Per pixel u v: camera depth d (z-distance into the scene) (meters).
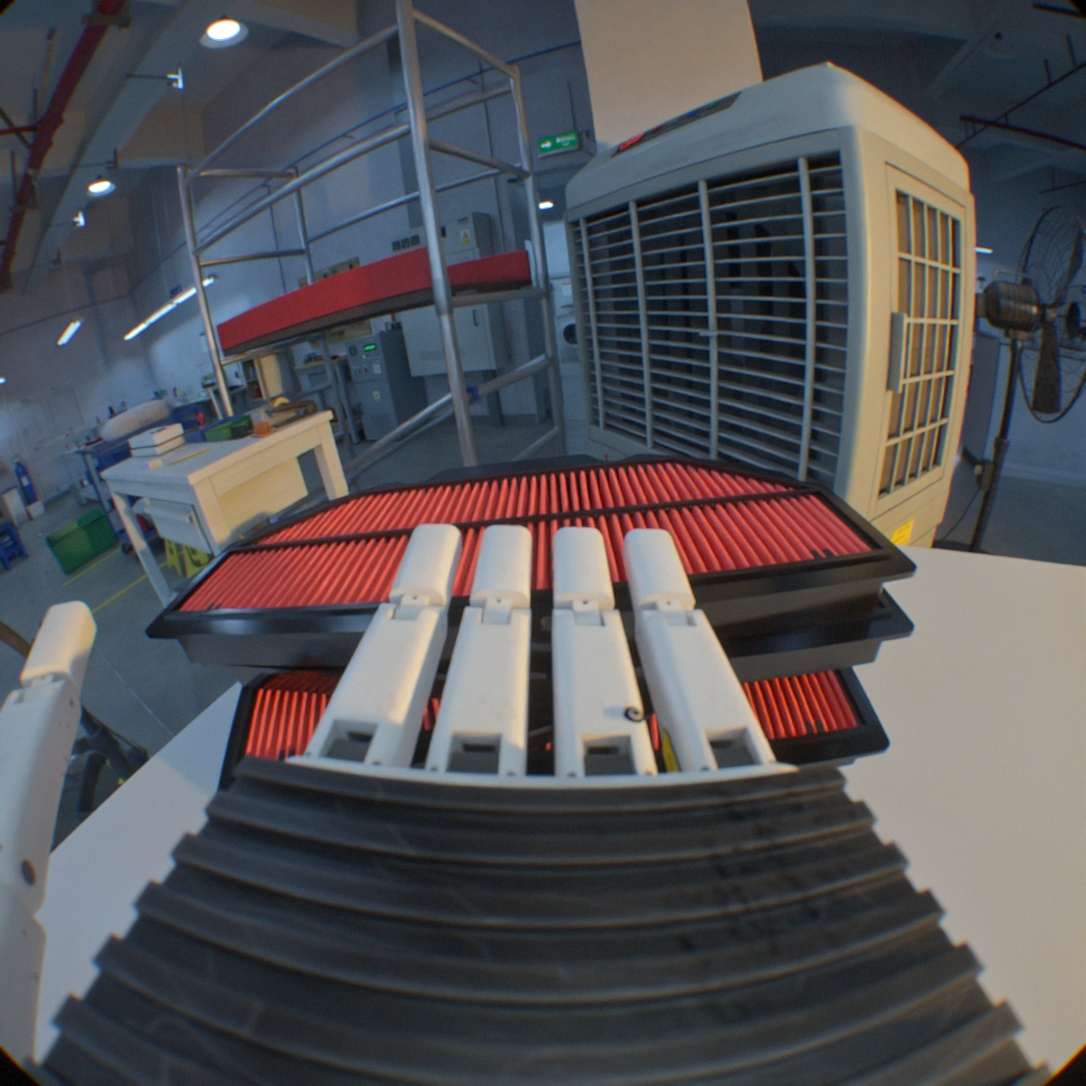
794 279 0.596
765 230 0.753
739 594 0.141
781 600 0.153
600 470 0.249
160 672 1.562
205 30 1.454
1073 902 0.104
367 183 3.503
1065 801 0.159
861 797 0.229
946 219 0.529
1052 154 3.188
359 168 3.448
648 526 0.199
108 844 0.221
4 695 1.364
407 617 0.102
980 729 0.238
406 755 0.072
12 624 1.994
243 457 1.063
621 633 0.096
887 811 0.214
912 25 1.937
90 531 2.756
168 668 1.585
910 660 0.316
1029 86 2.418
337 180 3.587
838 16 2.220
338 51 2.829
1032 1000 0.075
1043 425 1.929
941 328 0.656
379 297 1.234
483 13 2.332
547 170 2.939
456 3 2.325
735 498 0.197
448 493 0.249
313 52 2.888
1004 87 2.775
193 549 2.141
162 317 5.817
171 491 1.036
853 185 0.428
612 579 0.161
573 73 2.446
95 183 3.171
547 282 1.611
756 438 0.885
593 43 1.095
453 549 0.124
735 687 0.079
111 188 3.154
